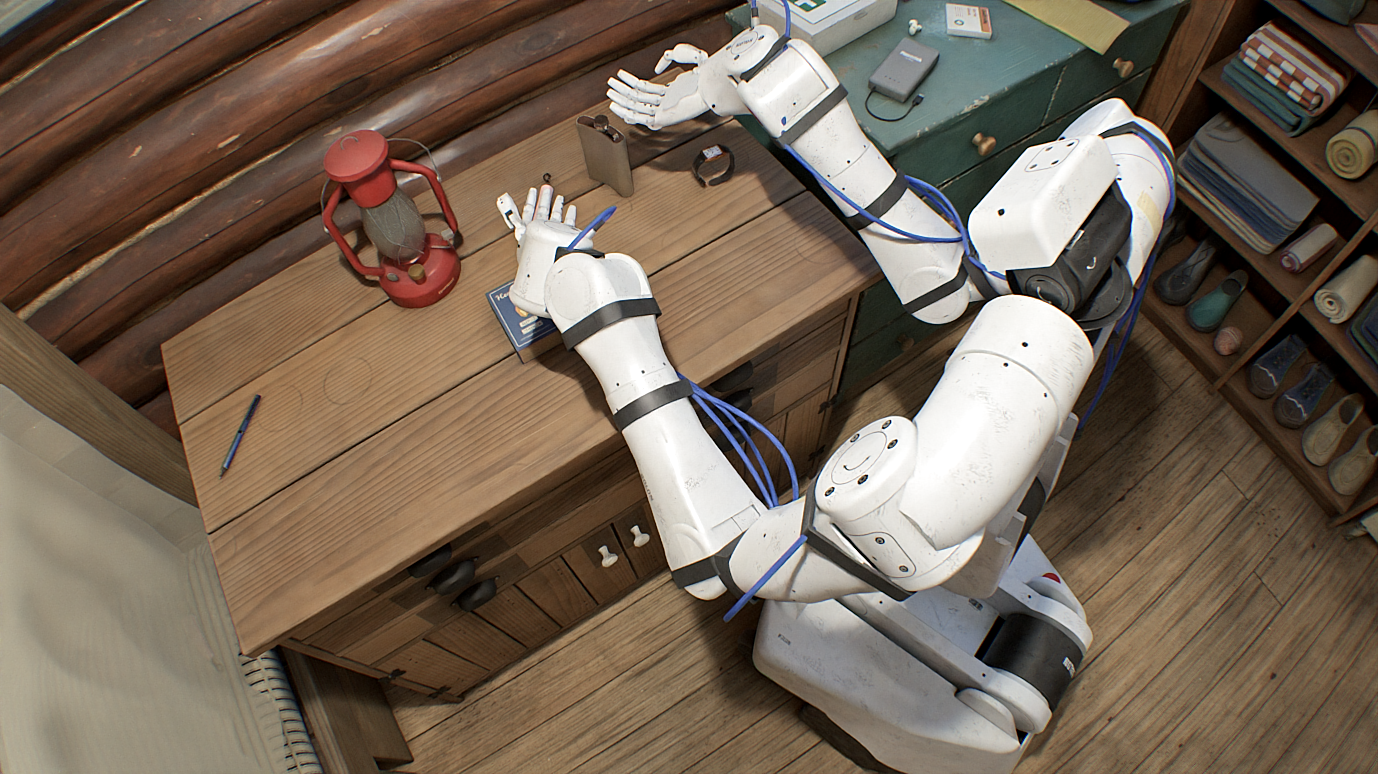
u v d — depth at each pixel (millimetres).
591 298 761
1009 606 1288
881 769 1443
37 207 885
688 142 1254
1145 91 1593
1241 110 1386
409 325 1111
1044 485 924
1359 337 1382
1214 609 1594
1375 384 1364
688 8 1291
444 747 1596
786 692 1611
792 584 635
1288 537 1653
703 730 1584
